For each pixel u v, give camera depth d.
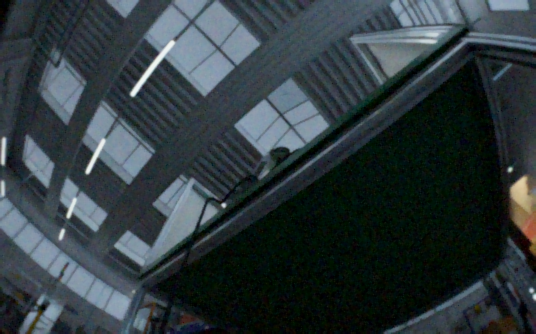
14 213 5.688
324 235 0.532
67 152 5.195
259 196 0.460
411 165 0.427
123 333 0.497
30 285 4.910
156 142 6.138
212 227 0.527
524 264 0.666
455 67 0.287
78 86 5.857
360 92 5.294
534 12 1.677
